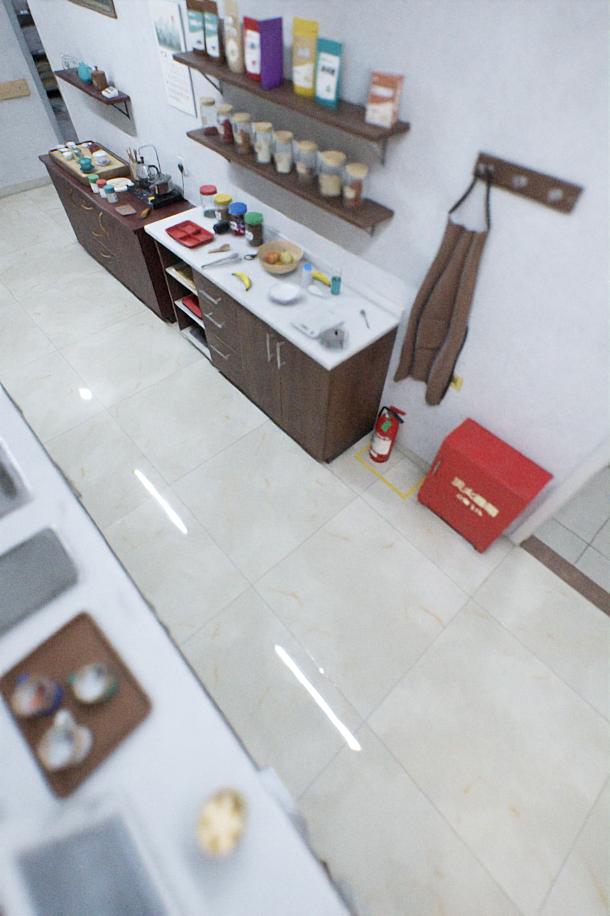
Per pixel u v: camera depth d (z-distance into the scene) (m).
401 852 1.549
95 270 3.734
